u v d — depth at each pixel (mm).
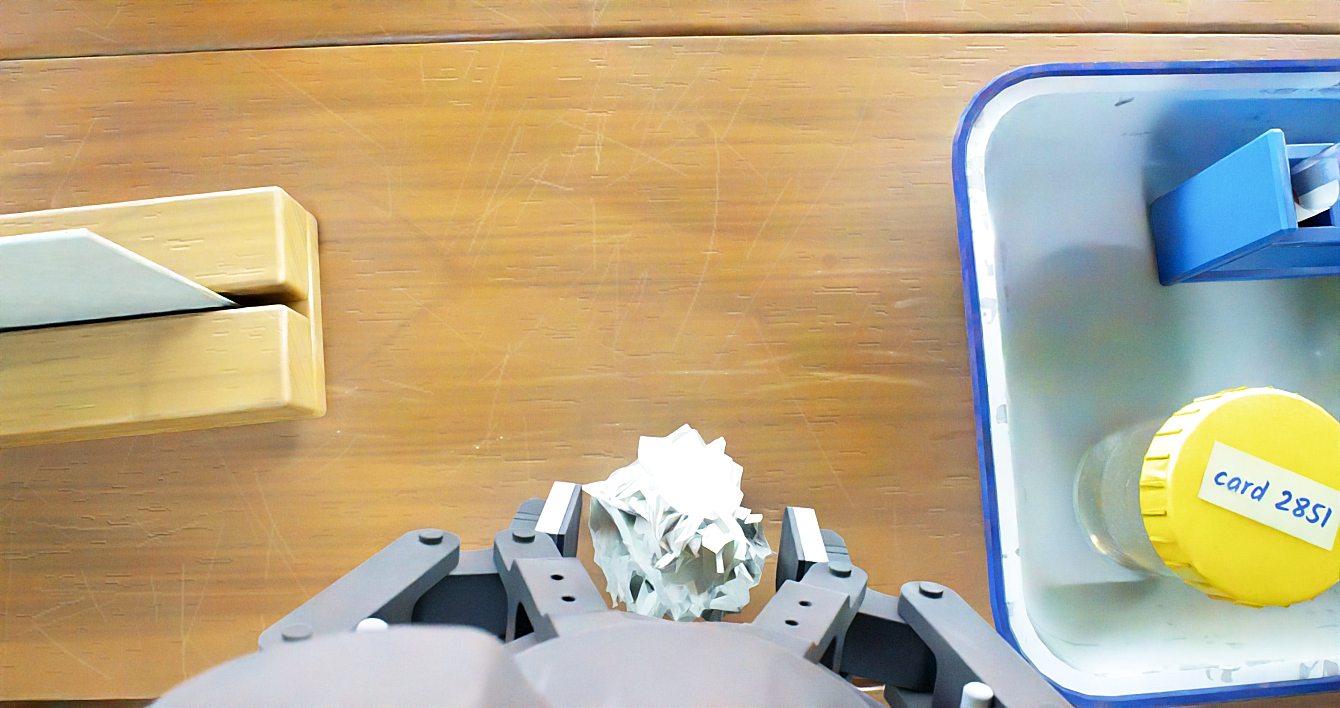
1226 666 252
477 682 75
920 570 283
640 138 299
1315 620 277
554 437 285
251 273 257
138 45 299
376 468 282
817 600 195
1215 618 279
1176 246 281
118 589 275
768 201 297
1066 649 265
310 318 279
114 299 240
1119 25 309
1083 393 289
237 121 296
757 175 298
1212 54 308
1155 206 292
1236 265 267
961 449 288
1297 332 294
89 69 297
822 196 298
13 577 275
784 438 287
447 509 281
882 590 281
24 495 278
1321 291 296
